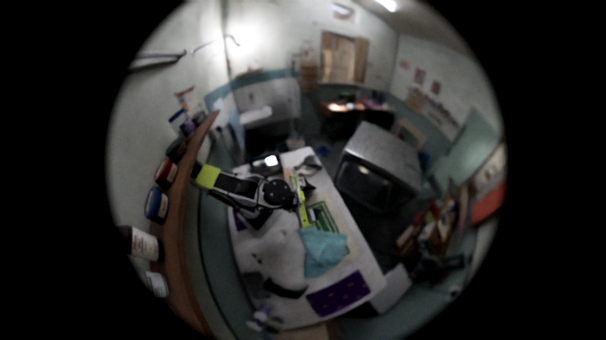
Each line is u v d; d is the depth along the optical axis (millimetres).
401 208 1257
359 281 291
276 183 246
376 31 754
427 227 445
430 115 1210
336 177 1291
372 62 1380
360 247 428
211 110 575
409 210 1206
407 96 1596
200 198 344
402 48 894
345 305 199
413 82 1244
